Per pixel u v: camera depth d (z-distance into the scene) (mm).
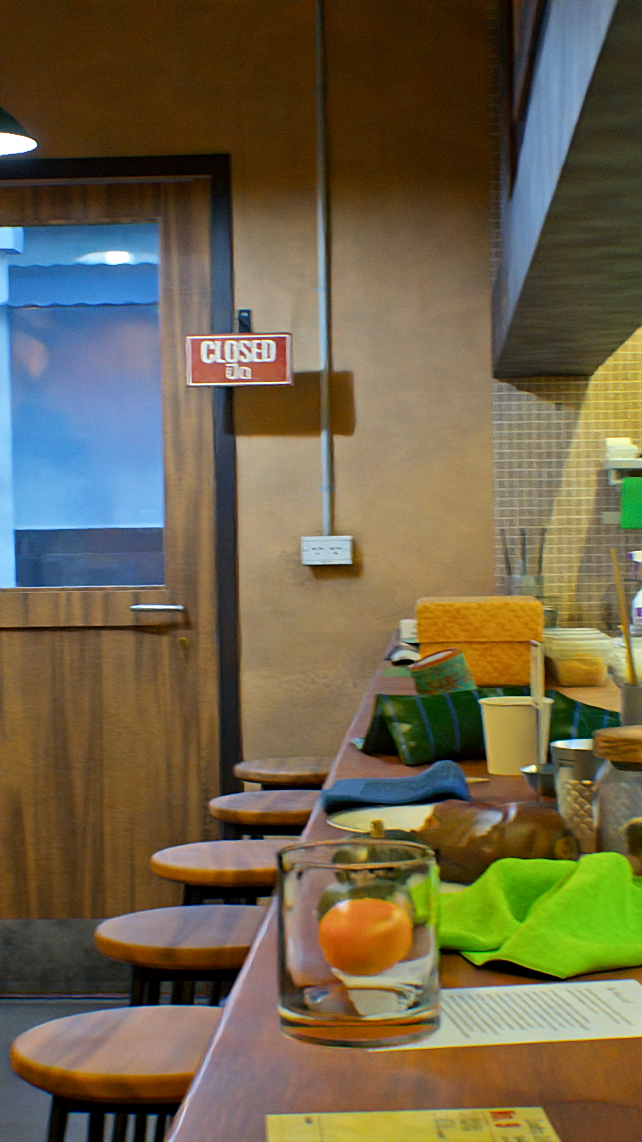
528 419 5176
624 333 3972
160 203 5258
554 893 1312
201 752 5275
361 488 5206
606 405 5163
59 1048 2230
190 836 5296
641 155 2014
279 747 5236
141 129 5216
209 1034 2284
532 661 1909
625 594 5173
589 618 5180
